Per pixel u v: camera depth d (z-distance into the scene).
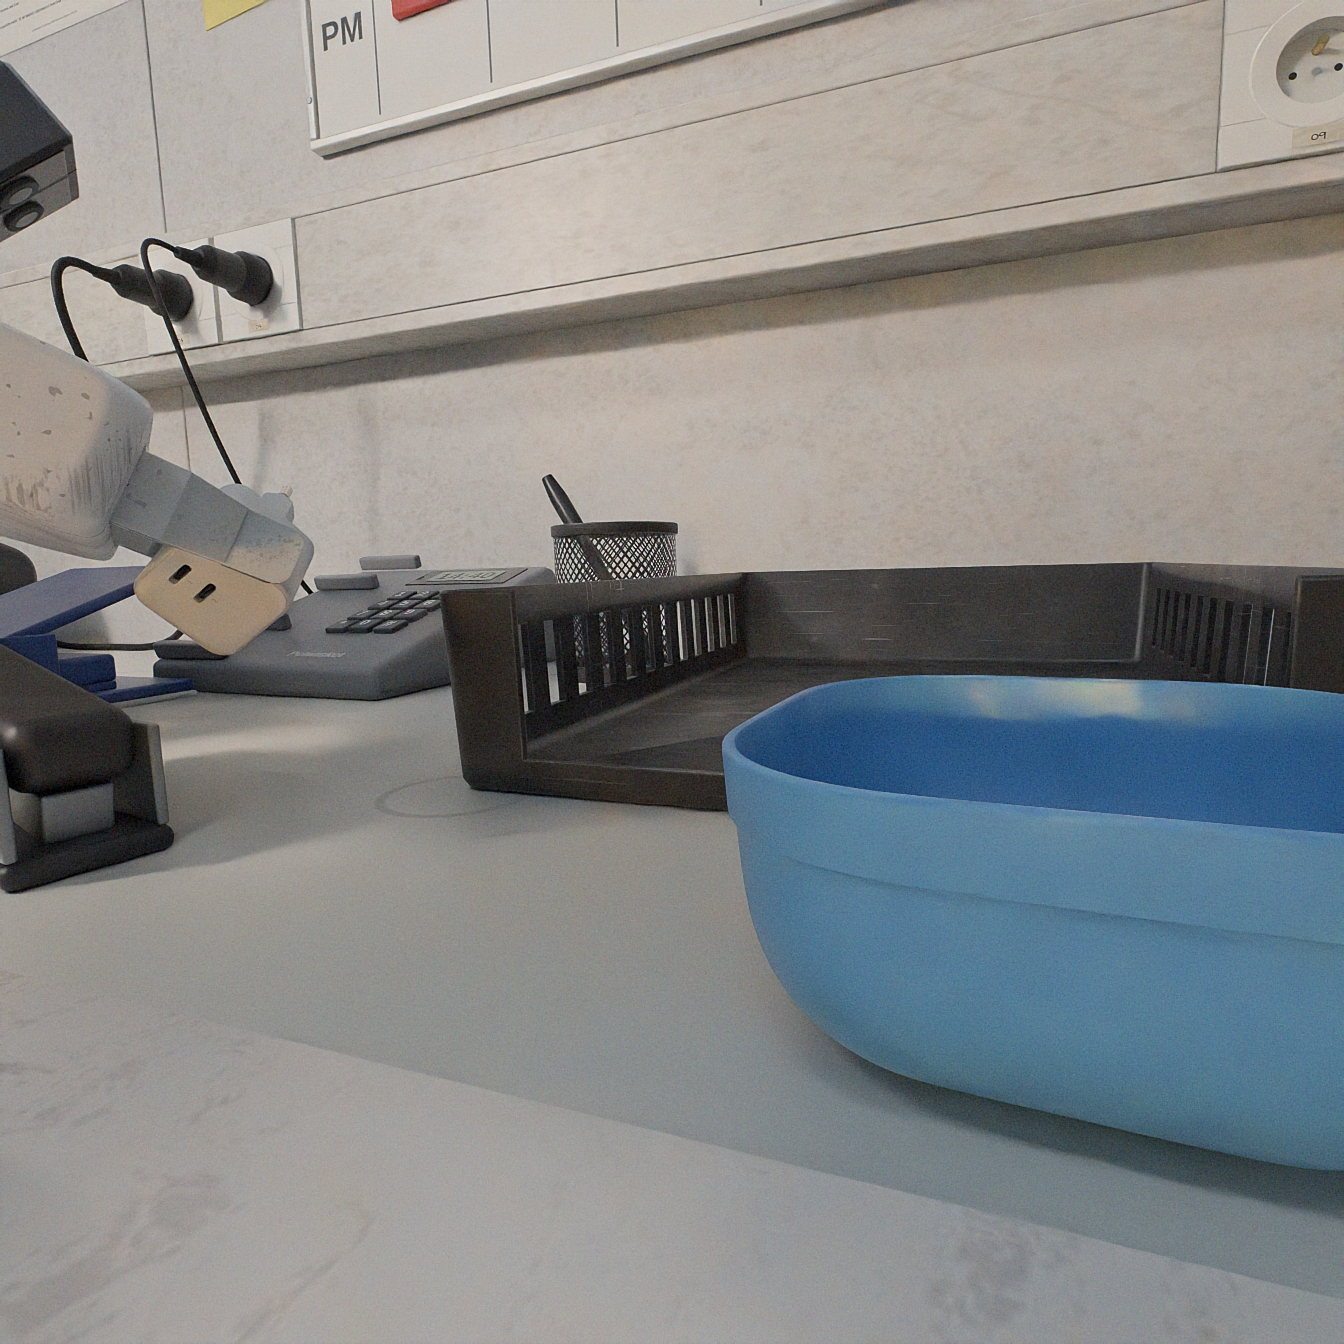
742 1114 0.105
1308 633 0.174
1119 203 0.443
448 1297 0.076
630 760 0.282
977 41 0.458
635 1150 0.095
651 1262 0.080
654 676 0.415
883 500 0.558
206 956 0.153
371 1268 0.080
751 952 0.149
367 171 0.674
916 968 0.090
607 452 0.628
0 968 0.151
